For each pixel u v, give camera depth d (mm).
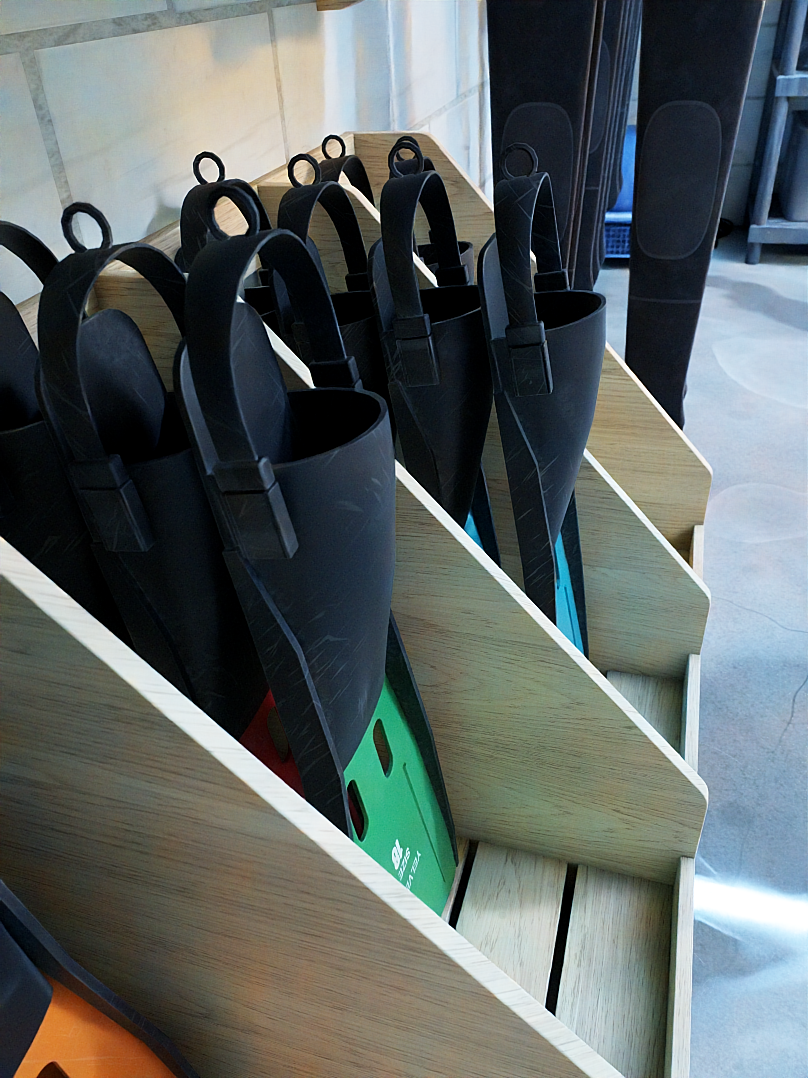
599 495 965
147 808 483
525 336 659
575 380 701
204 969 585
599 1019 749
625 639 1072
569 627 967
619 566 1012
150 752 449
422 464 764
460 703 793
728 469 1624
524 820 863
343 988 539
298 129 993
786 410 1811
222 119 832
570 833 853
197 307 413
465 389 735
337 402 533
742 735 1083
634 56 2064
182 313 547
